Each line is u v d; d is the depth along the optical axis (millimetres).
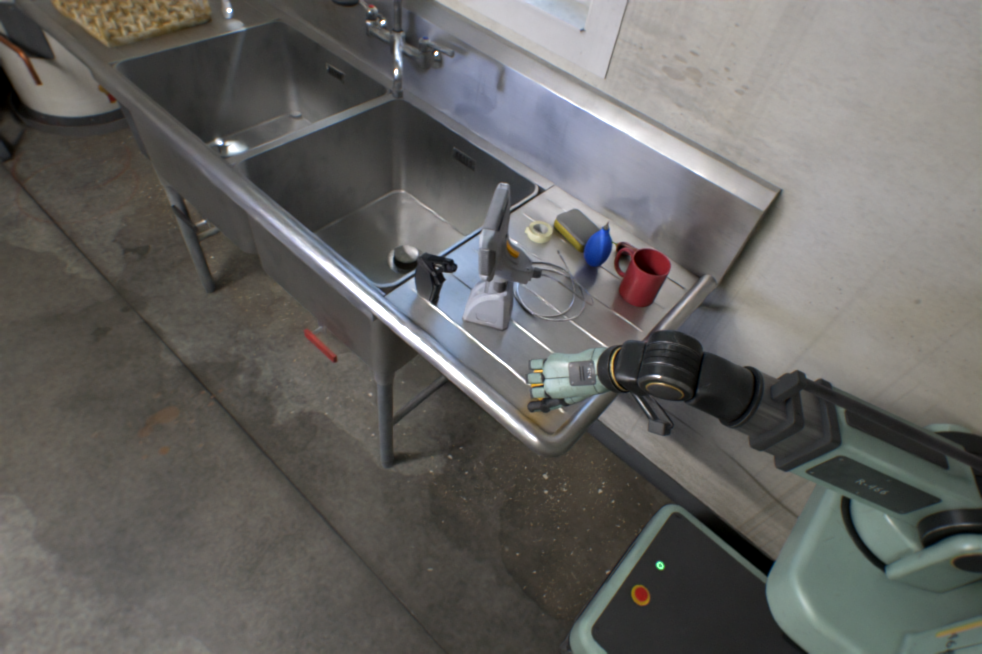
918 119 901
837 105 966
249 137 1883
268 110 1930
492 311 1071
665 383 670
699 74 1094
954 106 863
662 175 1208
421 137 1619
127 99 1394
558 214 1305
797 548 831
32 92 2500
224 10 1718
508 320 1100
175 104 1679
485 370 1037
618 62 1193
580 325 1139
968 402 1081
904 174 954
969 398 1076
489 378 1027
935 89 868
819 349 1233
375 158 1658
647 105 1200
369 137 1589
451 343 1066
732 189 1124
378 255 1620
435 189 1703
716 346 1420
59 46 2371
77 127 2588
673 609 1416
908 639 750
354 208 1715
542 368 829
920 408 1151
